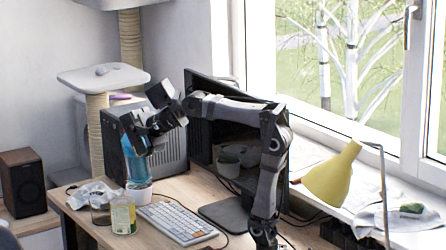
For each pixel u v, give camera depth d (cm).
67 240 281.6
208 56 312.4
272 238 223.6
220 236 242.6
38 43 331.7
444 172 230.0
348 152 190.5
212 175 286.6
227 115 213.2
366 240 228.3
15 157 313.4
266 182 215.7
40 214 318.1
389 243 201.0
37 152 344.9
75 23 338.5
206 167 261.8
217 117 214.7
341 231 233.1
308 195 239.6
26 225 309.3
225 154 249.7
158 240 241.3
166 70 344.1
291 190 245.8
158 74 351.1
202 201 266.3
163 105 220.4
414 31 227.9
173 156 283.9
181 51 329.5
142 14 351.5
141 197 262.9
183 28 324.1
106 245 241.6
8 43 324.5
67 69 342.2
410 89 234.2
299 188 244.5
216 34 307.8
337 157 191.7
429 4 222.3
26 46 329.1
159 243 239.5
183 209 256.4
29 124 339.3
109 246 239.7
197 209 260.7
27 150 320.2
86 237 354.1
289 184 247.5
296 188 244.5
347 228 232.7
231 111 212.4
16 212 312.2
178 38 329.3
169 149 282.1
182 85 335.1
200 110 216.2
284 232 243.8
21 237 305.5
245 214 253.5
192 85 257.7
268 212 218.9
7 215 318.1
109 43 350.0
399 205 220.4
